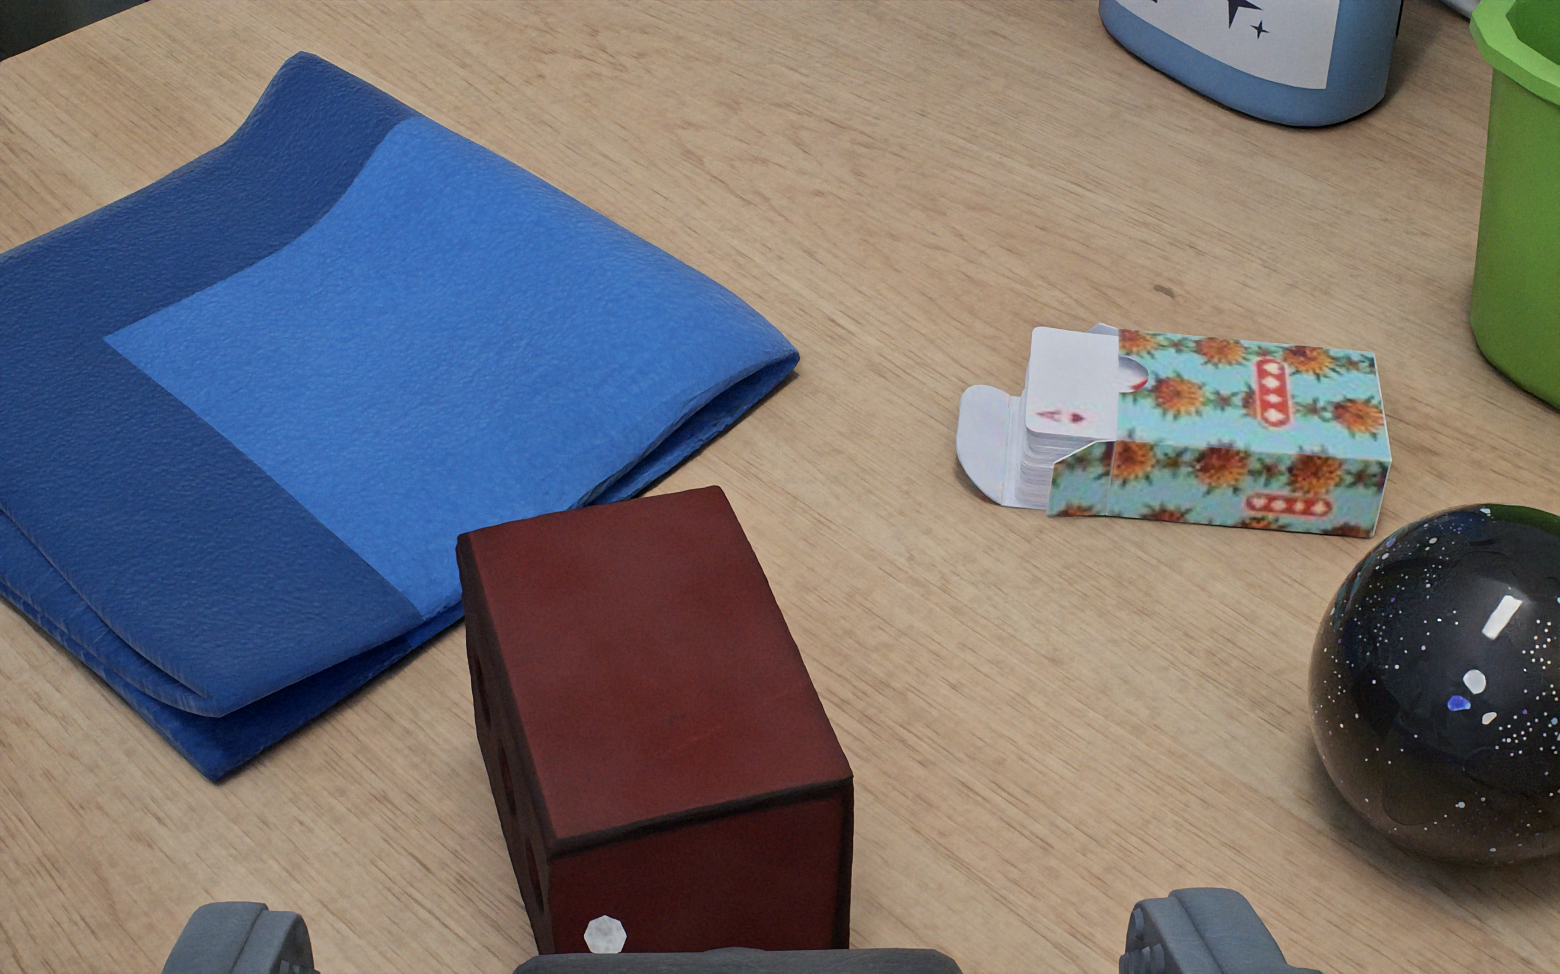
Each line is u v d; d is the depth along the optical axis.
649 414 0.449
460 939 0.346
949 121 0.588
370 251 0.494
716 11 0.639
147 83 0.591
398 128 0.515
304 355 0.464
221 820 0.364
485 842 0.365
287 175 0.519
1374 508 0.440
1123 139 0.584
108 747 0.376
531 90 0.593
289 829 0.363
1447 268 0.536
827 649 0.411
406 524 0.418
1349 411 0.445
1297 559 0.439
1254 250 0.539
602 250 0.481
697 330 0.465
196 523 0.412
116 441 0.433
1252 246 0.541
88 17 1.565
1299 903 0.360
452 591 0.407
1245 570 0.435
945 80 0.608
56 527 0.407
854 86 0.602
